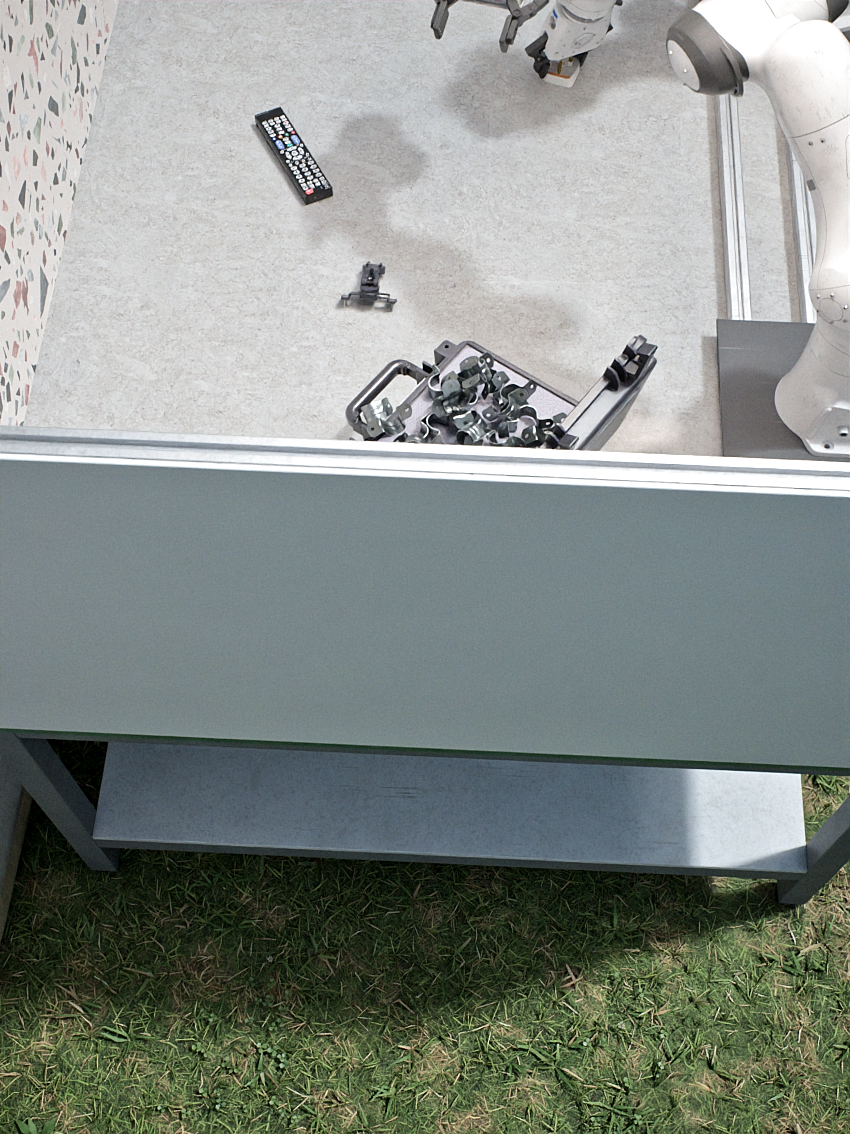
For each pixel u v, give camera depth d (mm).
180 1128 2300
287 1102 2338
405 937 2467
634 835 2316
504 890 2508
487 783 2355
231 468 1196
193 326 2108
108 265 2160
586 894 2506
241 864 2525
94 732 1803
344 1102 2339
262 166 2258
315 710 1697
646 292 2147
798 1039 2394
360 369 2074
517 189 2242
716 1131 2324
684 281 2158
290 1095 2343
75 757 2616
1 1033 2384
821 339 1846
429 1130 2320
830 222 1657
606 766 2371
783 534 1254
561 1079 2359
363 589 1393
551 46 2244
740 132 2305
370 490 1217
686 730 1700
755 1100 2347
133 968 2419
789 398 1972
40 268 2067
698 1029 2387
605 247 2188
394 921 2480
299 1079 2355
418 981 2432
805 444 1976
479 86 2347
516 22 1854
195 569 1370
